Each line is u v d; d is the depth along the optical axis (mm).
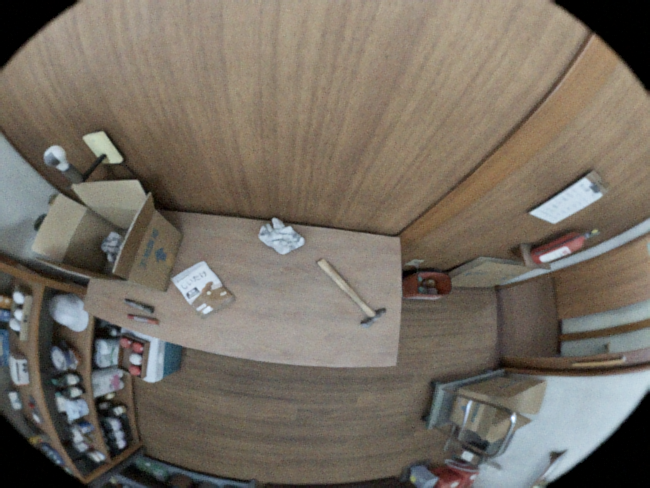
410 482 610
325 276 790
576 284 1420
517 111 260
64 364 429
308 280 776
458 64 210
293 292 749
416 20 140
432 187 596
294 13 155
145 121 386
